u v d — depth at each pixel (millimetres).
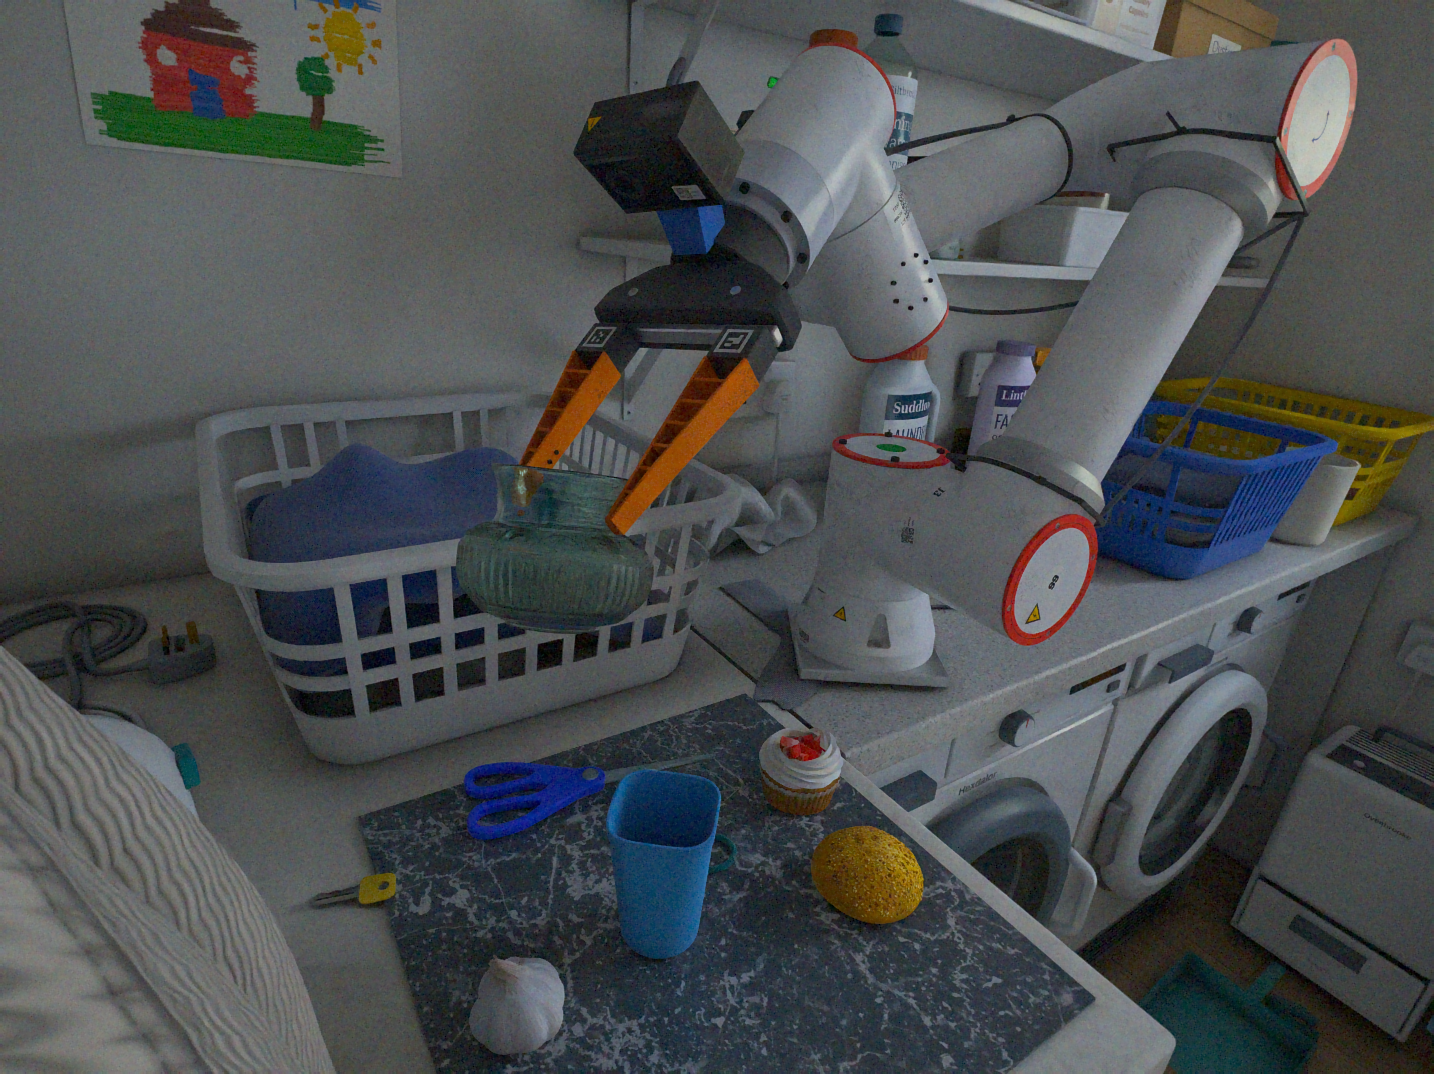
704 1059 414
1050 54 1079
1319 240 1511
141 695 688
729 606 924
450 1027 422
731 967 468
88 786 145
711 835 433
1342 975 1429
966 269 1026
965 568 629
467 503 770
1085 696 1033
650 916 449
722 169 363
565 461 1028
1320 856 1431
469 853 539
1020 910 525
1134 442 1040
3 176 711
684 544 686
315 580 506
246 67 780
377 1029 421
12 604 822
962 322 1495
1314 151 615
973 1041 432
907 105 916
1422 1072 1345
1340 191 1470
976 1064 420
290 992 191
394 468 799
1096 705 1062
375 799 587
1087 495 618
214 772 602
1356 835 1376
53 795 137
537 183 978
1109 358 620
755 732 690
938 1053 425
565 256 1030
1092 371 624
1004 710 800
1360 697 1573
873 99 457
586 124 373
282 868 520
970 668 823
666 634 731
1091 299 645
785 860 551
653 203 388
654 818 492
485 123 921
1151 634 938
